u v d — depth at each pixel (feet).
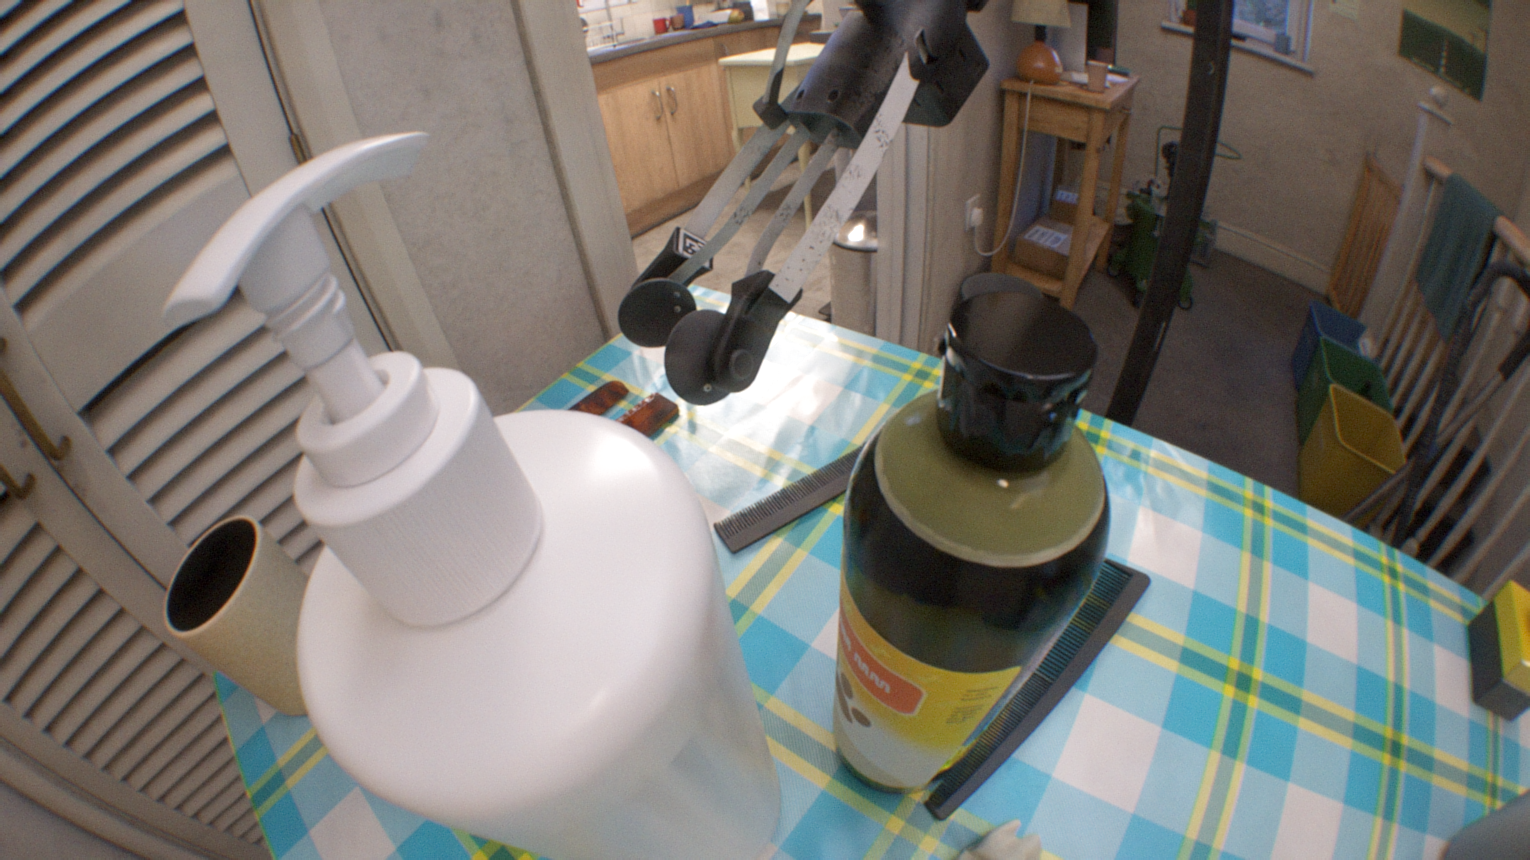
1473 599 0.454
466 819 0.196
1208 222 4.663
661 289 0.895
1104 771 0.617
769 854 0.637
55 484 0.750
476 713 0.210
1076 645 0.772
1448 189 1.744
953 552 0.302
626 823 0.267
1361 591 0.639
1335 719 0.504
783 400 1.345
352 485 0.195
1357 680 0.527
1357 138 3.787
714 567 0.287
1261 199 5.576
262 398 1.236
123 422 0.911
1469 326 1.210
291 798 0.696
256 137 0.962
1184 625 0.746
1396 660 0.503
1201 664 0.685
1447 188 1.757
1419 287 2.375
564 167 1.633
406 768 0.193
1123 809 0.565
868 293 5.118
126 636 0.990
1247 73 4.702
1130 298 5.761
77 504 0.817
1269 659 0.640
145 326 0.897
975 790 0.643
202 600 0.765
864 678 0.449
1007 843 0.557
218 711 1.300
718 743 0.318
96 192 0.698
